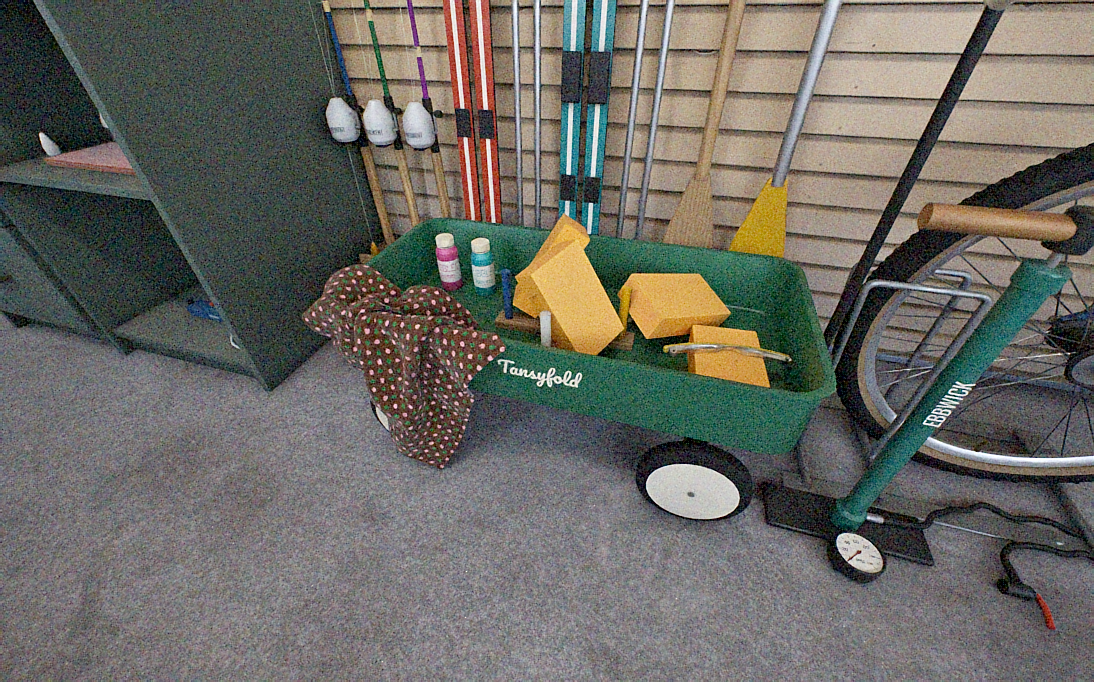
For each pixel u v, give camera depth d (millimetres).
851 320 716
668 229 1005
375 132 1015
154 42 718
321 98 1053
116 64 677
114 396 1063
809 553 747
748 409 602
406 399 739
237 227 911
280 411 1018
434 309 773
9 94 900
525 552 753
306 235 1085
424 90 1000
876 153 877
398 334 693
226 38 823
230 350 1071
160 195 766
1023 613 671
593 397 678
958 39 744
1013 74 752
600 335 772
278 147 968
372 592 705
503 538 773
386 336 713
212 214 858
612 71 924
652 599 693
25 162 925
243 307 957
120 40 676
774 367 790
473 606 687
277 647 647
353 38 1039
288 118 978
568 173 1011
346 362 1154
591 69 868
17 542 777
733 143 941
